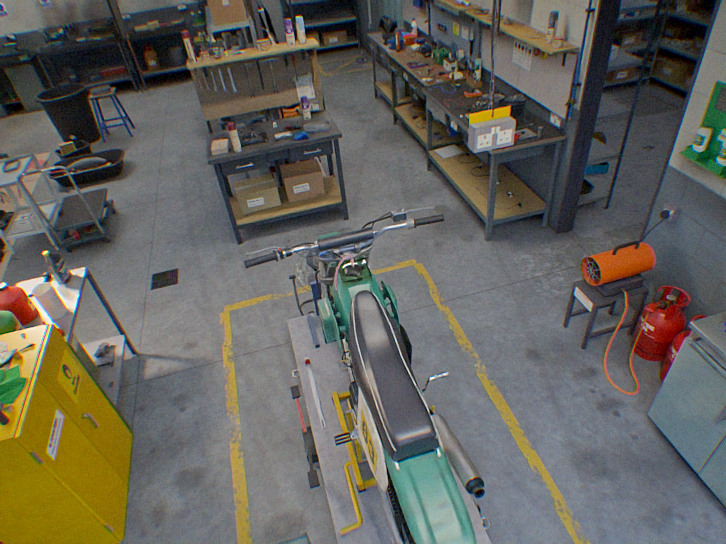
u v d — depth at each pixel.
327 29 9.226
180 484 2.837
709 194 2.710
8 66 7.630
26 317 2.724
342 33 8.994
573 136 3.772
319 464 2.862
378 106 6.943
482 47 4.731
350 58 8.792
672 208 2.945
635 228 4.304
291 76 4.343
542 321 3.564
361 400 1.854
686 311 3.084
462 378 3.242
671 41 6.325
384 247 4.408
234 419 3.151
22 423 1.978
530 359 3.311
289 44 4.063
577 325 3.505
